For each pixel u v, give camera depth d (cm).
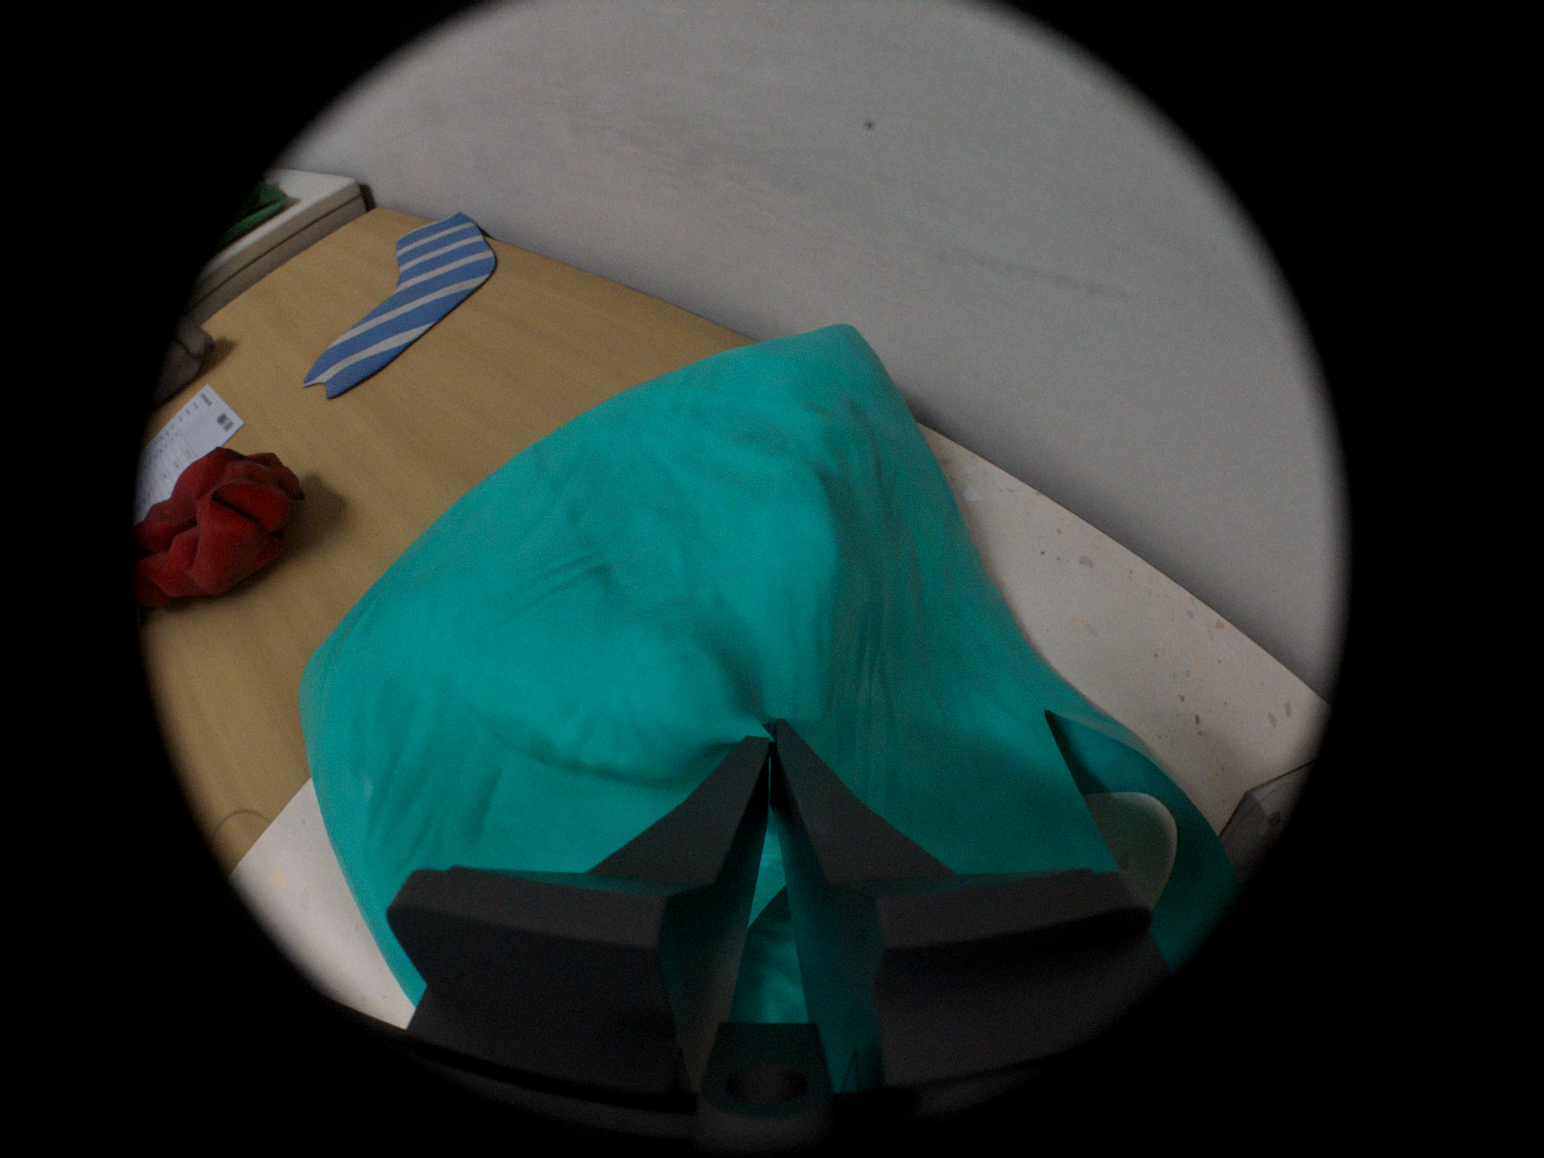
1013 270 24.6
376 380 35.2
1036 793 18.3
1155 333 21.6
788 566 14.5
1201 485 24.7
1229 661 24.9
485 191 44.7
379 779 13.9
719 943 6.8
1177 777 21.5
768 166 28.6
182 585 22.5
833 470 17.5
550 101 32.8
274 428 32.8
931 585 20.7
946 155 22.3
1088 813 17.6
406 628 14.9
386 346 36.8
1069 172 19.2
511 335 37.6
